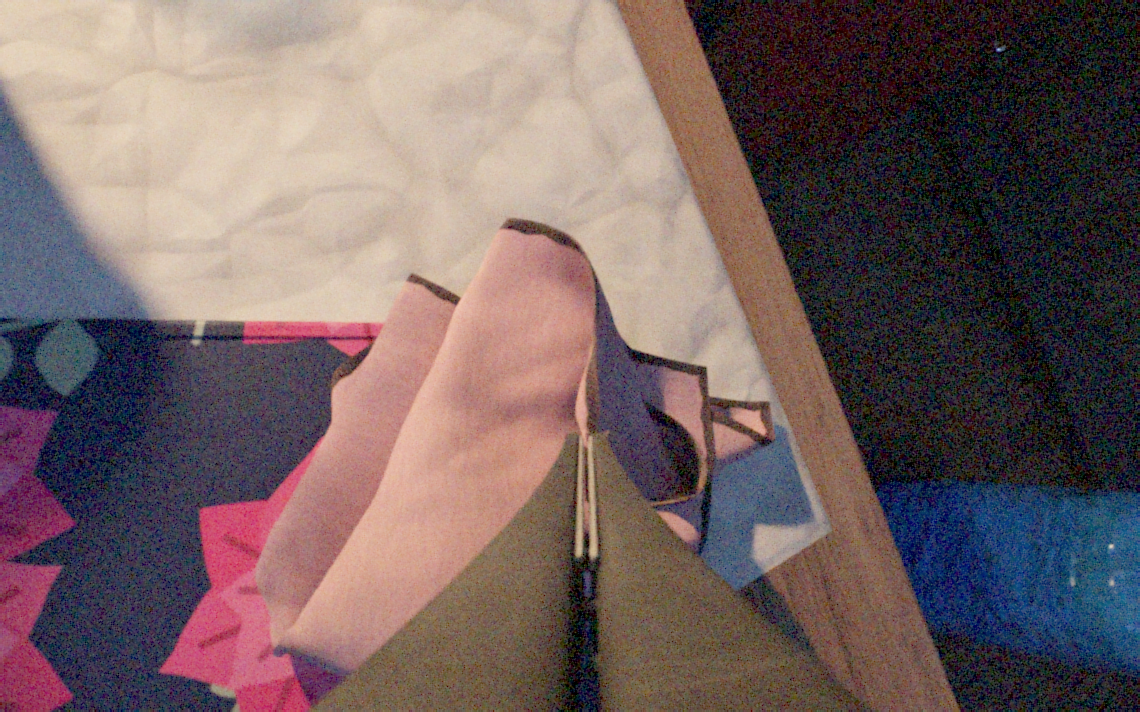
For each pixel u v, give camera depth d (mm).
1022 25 1144
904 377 1554
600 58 236
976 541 1125
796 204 1549
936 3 970
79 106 160
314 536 147
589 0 241
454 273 190
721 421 204
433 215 192
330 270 175
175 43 173
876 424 1474
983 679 1413
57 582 134
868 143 1729
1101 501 996
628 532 85
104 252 154
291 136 180
